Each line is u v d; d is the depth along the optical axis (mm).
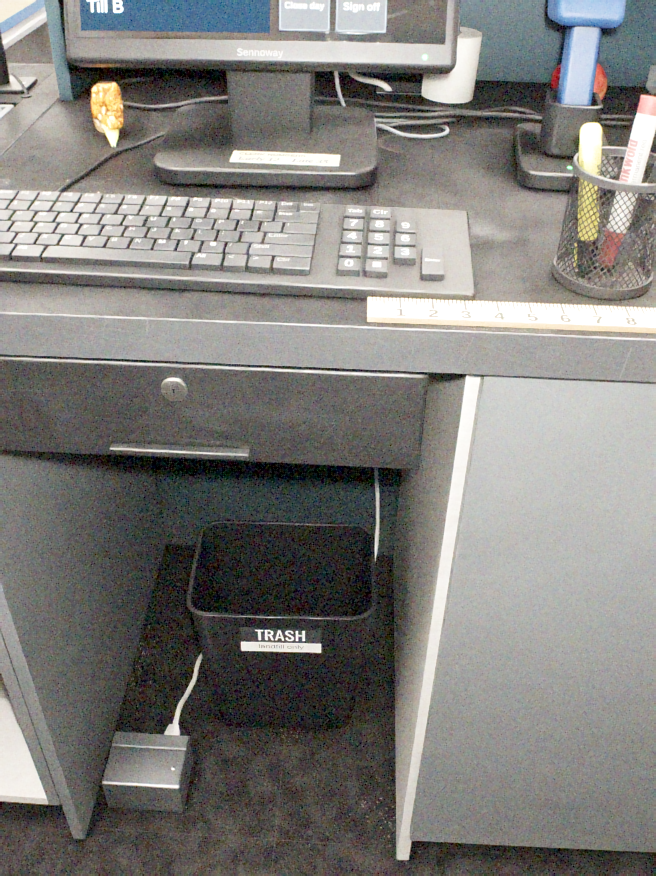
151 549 1652
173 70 1194
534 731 1015
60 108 1057
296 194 851
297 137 914
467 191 864
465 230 746
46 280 694
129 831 1298
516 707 987
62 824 1304
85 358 685
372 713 1471
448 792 1108
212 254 699
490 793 1105
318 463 734
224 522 1382
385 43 769
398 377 675
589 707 980
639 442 742
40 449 741
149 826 1305
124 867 1254
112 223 737
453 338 651
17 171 890
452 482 808
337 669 1321
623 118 1034
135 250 702
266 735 1434
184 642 1584
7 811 1318
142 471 1553
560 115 861
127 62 779
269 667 1321
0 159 918
